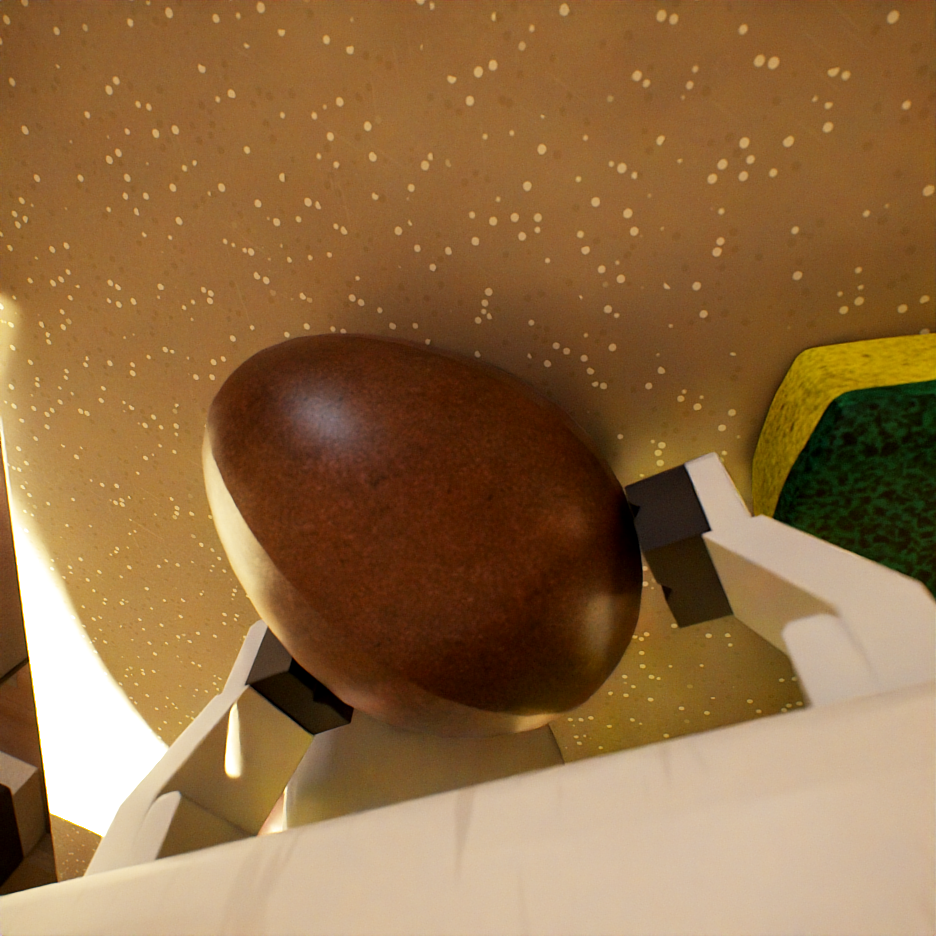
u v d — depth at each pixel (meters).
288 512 0.075
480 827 0.052
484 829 0.052
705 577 0.082
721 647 0.137
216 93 0.102
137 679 0.199
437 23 0.090
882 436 0.079
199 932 0.058
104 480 0.155
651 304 0.103
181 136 0.107
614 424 0.116
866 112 0.084
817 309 0.098
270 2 0.093
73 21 0.101
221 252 0.116
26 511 0.169
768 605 0.073
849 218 0.091
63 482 0.159
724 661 0.139
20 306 0.134
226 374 0.130
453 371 0.084
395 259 0.109
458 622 0.072
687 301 0.102
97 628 0.190
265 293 0.119
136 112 0.107
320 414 0.077
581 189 0.097
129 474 0.152
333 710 0.104
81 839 0.279
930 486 0.081
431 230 0.105
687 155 0.091
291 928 0.053
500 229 0.103
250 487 0.079
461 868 0.050
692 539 0.077
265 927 0.055
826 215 0.091
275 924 0.054
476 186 0.100
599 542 0.080
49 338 0.136
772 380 0.105
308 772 0.115
